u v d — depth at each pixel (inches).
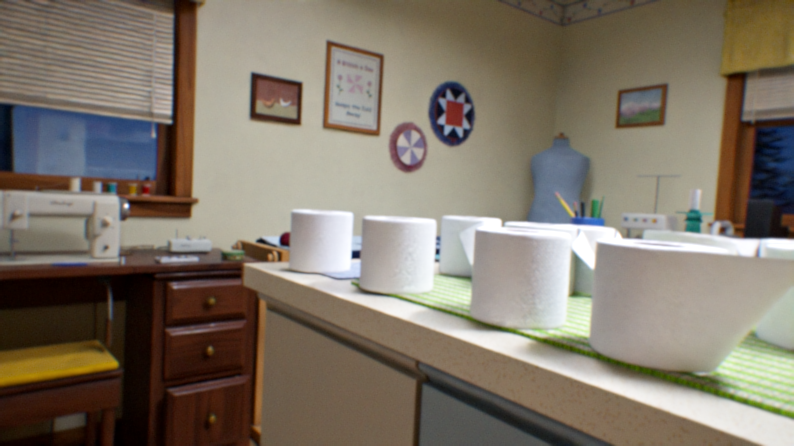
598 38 137.45
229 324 74.66
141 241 84.50
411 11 113.97
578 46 142.03
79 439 81.01
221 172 91.44
